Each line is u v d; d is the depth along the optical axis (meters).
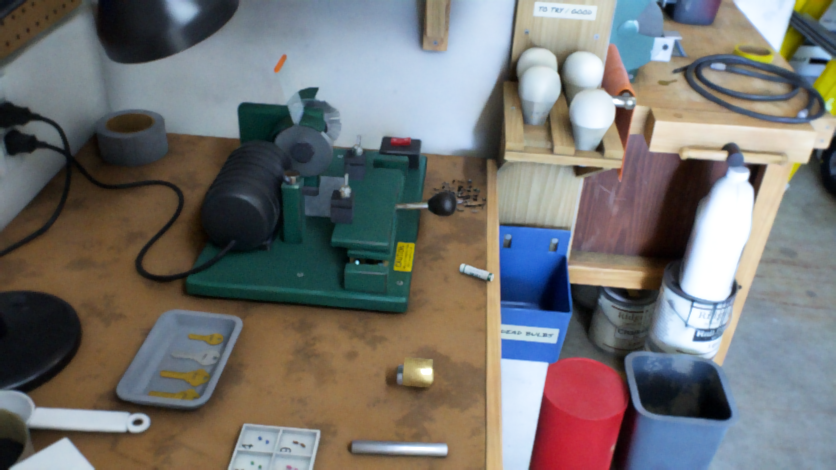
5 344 0.813
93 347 0.847
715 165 1.890
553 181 1.308
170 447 0.739
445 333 0.894
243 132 1.068
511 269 1.400
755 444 1.971
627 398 1.726
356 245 0.906
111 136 1.151
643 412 1.644
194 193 1.121
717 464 1.911
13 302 0.865
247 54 1.244
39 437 0.741
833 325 2.385
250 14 1.207
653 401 1.859
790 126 1.583
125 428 0.745
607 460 1.785
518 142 1.041
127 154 1.163
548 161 1.047
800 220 2.891
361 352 0.861
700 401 1.829
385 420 0.780
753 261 1.931
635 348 2.201
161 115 1.314
